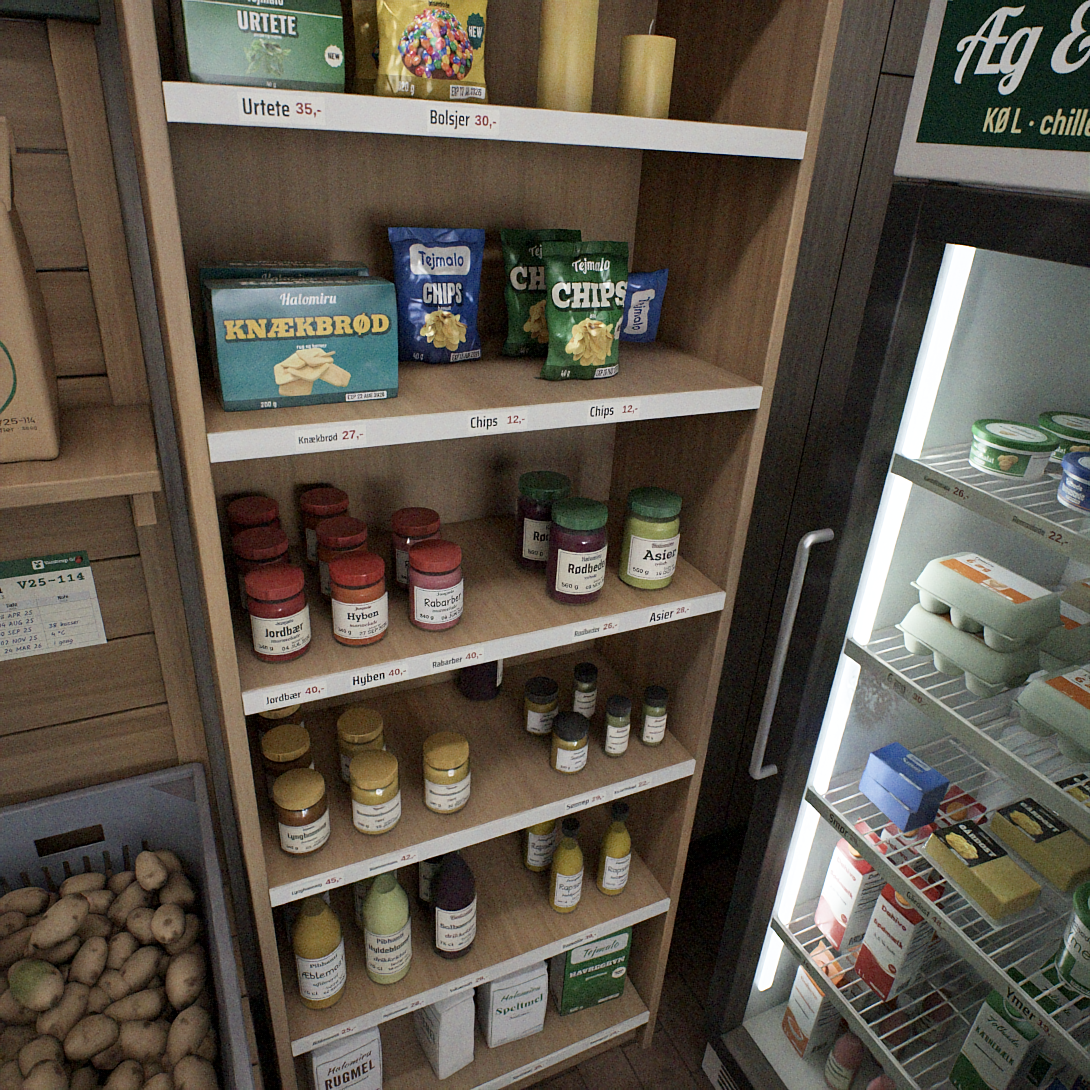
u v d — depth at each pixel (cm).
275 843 113.7
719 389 103.9
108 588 114.6
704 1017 155.0
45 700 117.5
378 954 126.9
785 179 97.4
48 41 86.7
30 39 86.0
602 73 115.2
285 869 109.9
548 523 118.2
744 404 106.3
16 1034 97.2
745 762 204.2
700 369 112.1
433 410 89.0
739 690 190.7
